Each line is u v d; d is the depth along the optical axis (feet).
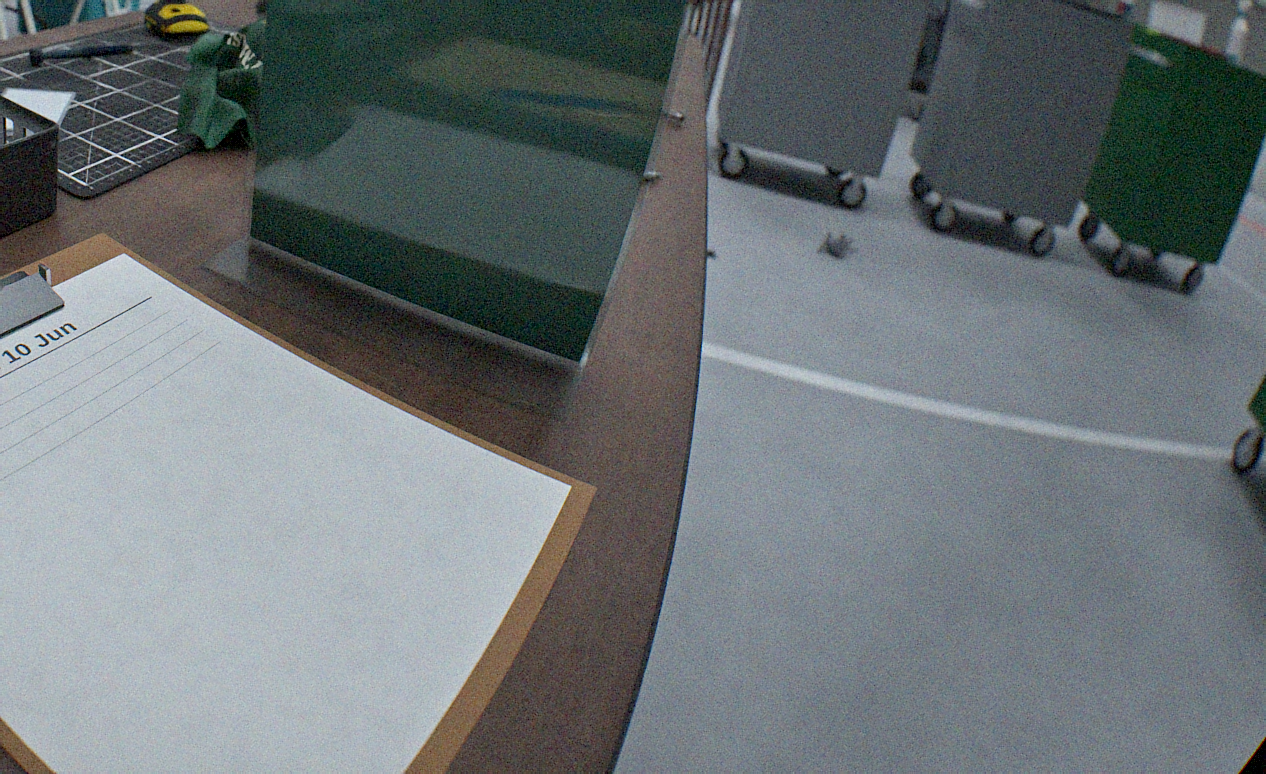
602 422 0.922
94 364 0.990
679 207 1.653
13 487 0.730
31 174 1.341
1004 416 2.875
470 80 1.087
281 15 1.267
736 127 7.120
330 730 0.457
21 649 0.509
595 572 0.648
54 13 10.147
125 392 0.940
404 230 1.205
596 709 0.458
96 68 2.347
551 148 1.029
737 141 7.131
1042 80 4.738
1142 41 4.282
